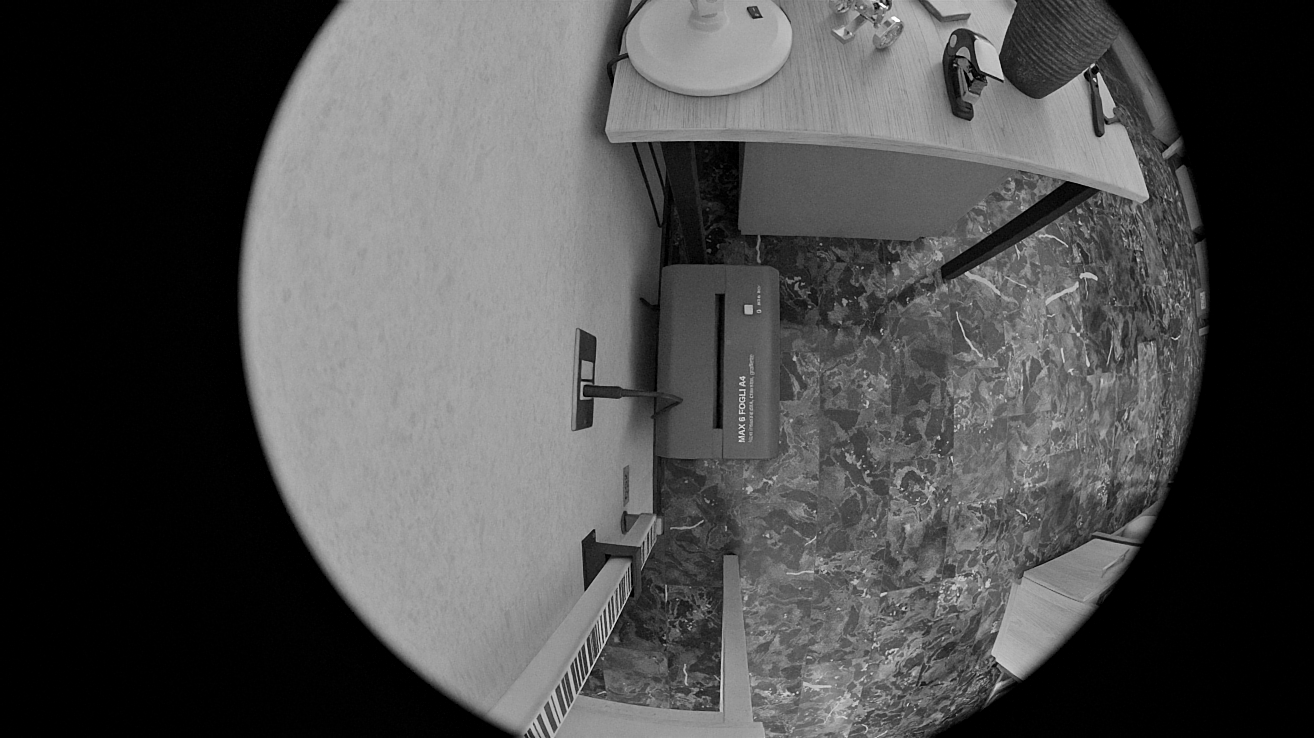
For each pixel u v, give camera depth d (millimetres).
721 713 349
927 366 1109
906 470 1047
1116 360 1099
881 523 1015
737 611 669
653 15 442
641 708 347
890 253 1180
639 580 456
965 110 432
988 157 443
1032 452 1044
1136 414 1048
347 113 122
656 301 1060
